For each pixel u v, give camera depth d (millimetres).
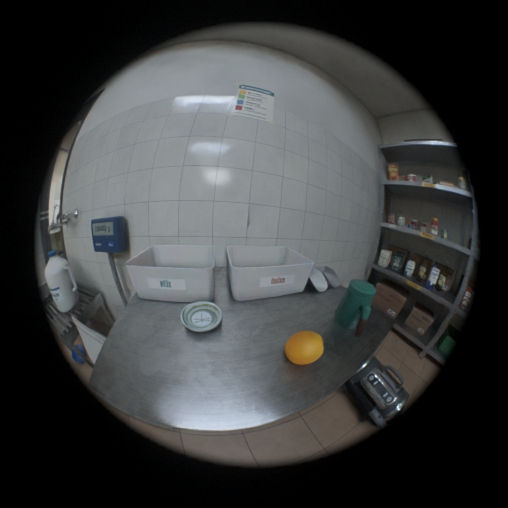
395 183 605
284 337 221
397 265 720
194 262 446
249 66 245
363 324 171
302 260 434
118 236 306
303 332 173
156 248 388
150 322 186
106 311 343
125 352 85
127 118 178
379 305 815
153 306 236
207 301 304
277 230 602
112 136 179
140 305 219
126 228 375
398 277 633
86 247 267
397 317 594
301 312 301
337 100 466
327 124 519
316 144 541
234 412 63
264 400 87
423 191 390
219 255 549
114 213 331
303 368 143
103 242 270
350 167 655
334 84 389
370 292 199
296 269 354
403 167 614
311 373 130
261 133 452
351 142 608
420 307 379
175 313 241
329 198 653
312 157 556
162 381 77
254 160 484
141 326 163
